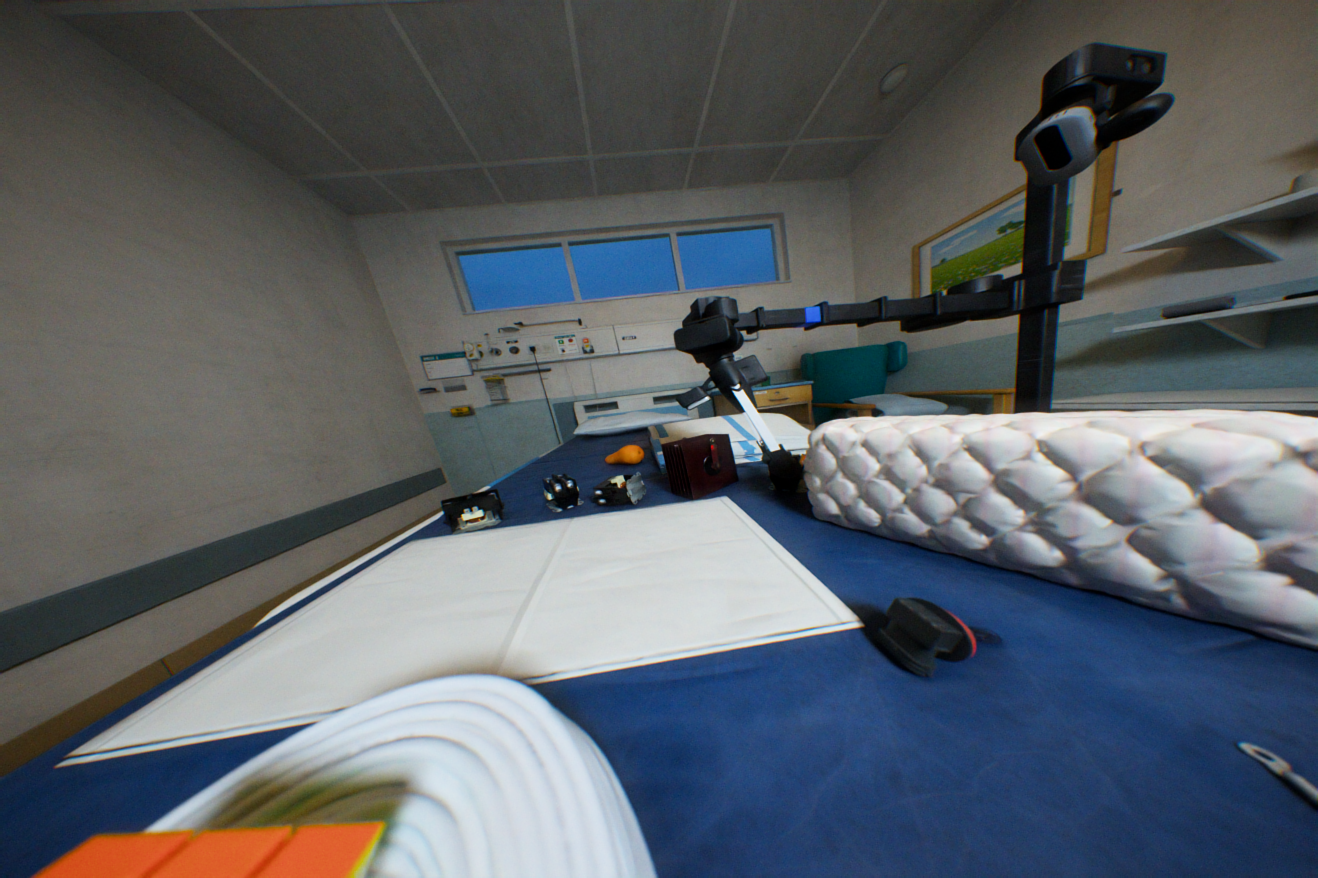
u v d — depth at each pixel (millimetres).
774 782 101
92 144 834
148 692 176
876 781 99
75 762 138
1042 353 548
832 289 1989
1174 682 116
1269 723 101
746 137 1467
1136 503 139
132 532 756
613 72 1111
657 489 458
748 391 371
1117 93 411
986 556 192
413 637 190
